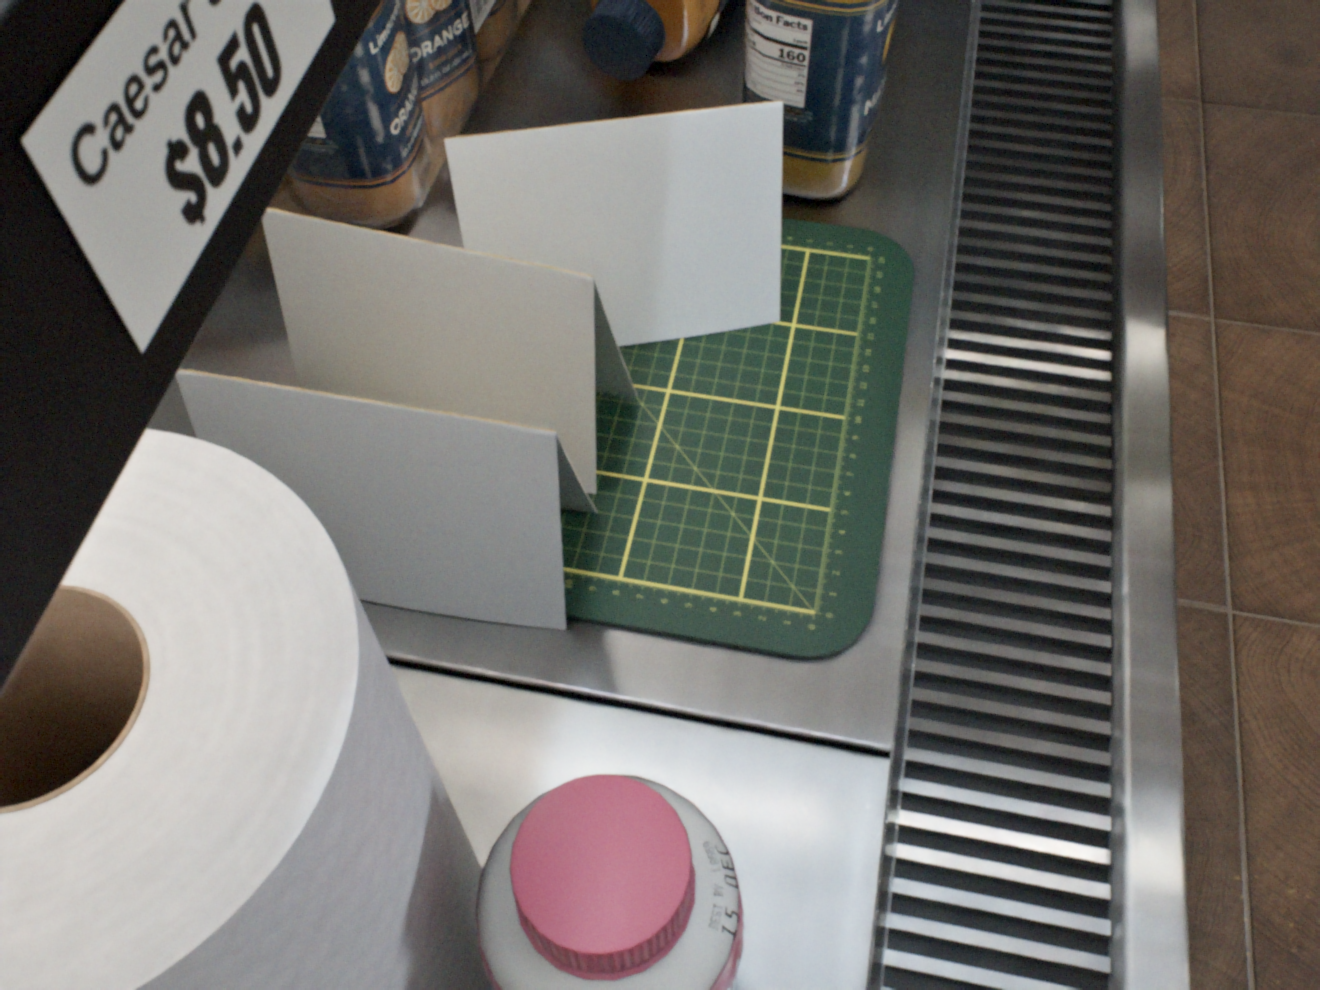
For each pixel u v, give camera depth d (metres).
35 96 0.114
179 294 0.143
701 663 0.480
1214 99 1.332
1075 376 0.558
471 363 0.492
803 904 0.427
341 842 0.229
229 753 0.219
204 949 0.203
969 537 0.510
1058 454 0.533
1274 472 1.056
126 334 0.134
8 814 0.213
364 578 0.488
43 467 0.124
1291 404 1.097
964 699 0.470
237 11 0.145
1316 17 1.409
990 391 0.560
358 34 0.180
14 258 0.114
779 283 0.560
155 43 0.130
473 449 0.426
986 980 0.412
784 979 0.414
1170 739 0.446
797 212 0.620
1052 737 0.467
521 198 0.514
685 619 0.487
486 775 0.456
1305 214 1.230
